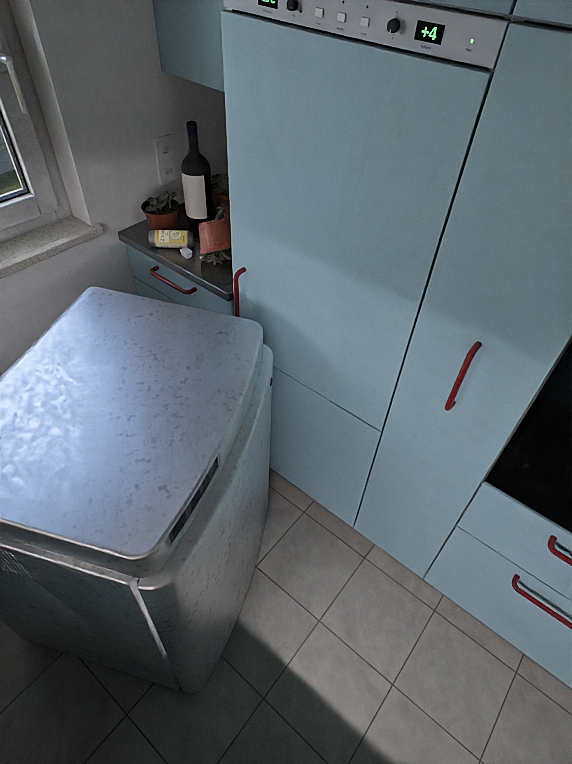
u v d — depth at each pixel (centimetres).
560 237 84.8
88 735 149.5
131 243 173.8
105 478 99.6
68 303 174.5
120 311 136.7
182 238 166.0
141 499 96.6
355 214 108.9
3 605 135.7
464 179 89.7
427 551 164.2
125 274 188.3
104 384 117.4
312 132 104.6
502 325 100.8
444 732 153.8
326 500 189.8
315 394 156.0
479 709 158.4
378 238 108.4
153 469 101.5
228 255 162.3
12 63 129.0
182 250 165.2
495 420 115.4
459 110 84.1
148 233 176.0
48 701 155.0
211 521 105.0
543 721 157.1
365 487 168.8
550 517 121.9
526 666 167.6
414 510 156.1
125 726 151.3
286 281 135.4
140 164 170.1
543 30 71.5
